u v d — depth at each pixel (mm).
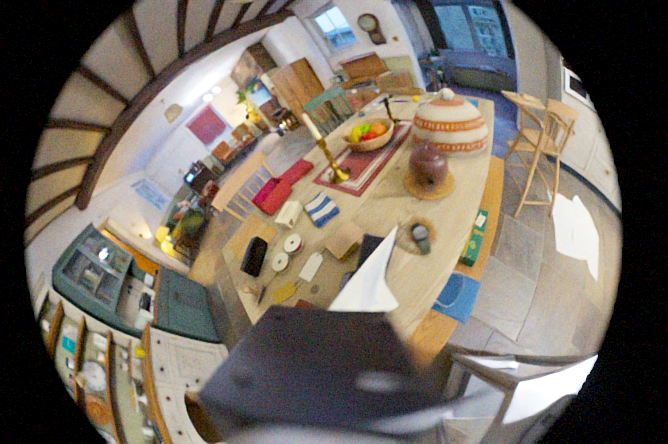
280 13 1138
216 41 1033
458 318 458
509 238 750
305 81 2548
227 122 5112
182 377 693
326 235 558
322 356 51
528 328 409
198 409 713
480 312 682
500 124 1146
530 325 407
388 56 1524
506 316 558
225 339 1471
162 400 383
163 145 3834
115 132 790
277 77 2662
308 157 926
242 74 3136
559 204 466
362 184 601
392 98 930
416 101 780
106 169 1178
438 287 322
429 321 515
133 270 1282
